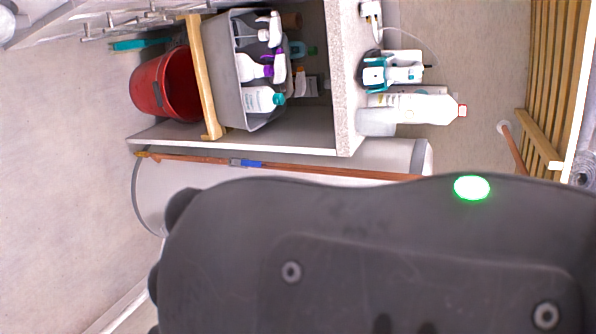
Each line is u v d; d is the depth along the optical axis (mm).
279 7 1123
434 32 941
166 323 56
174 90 1305
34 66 781
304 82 944
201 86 872
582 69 463
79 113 952
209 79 886
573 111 504
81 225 990
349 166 851
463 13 875
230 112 898
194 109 1237
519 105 915
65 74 883
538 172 726
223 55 823
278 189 53
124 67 1095
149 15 481
